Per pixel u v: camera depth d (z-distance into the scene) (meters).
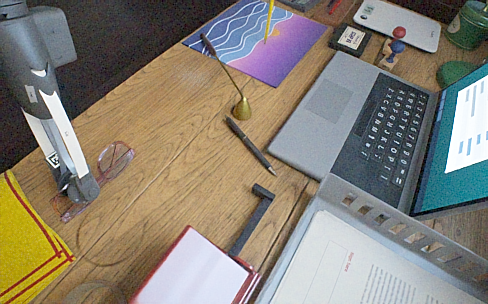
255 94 0.512
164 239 0.351
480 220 0.398
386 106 0.498
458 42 0.665
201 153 0.429
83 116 0.454
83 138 0.429
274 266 0.342
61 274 0.317
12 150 1.249
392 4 0.775
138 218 0.364
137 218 0.364
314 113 0.474
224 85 0.519
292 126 0.453
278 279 0.330
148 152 0.423
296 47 0.600
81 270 0.322
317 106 0.484
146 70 0.529
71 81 1.531
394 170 0.418
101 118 0.454
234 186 0.401
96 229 0.351
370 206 0.383
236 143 0.445
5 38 0.209
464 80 0.466
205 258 0.289
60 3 2.003
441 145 0.404
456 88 0.472
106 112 0.462
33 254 0.316
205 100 0.494
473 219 0.398
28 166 0.394
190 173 0.408
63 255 0.321
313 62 0.581
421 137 0.462
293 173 0.421
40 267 0.309
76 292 0.291
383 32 0.649
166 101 0.486
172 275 0.271
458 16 0.650
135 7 2.019
